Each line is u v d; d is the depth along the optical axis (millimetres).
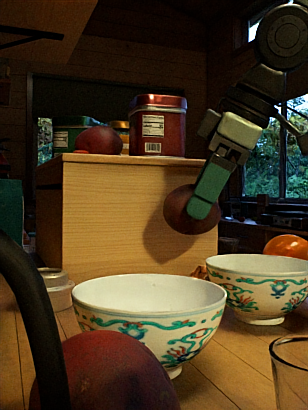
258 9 3935
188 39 4633
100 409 158
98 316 265
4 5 609
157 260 612
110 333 194
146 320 255
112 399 162
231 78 4219
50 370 78
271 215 2894
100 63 4279
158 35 4503
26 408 255
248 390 282
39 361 77
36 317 76
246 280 394
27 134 4018
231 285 405
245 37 4168
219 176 483
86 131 734
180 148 643
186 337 265
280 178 3616
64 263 559
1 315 443
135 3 4400
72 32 709
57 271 498
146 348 195
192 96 4667
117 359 175
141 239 601
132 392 168
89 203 571
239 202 3598
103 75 4293
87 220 570
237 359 334
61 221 564
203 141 4731
